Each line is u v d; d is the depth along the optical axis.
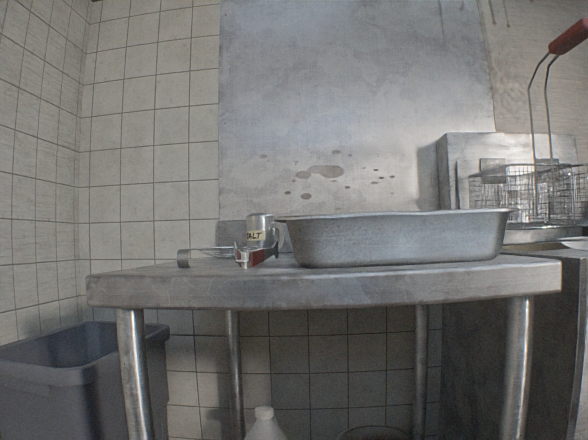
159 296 0.530
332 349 1.284
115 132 1.356
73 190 1.323
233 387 1.218
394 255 0.575
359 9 1.320
